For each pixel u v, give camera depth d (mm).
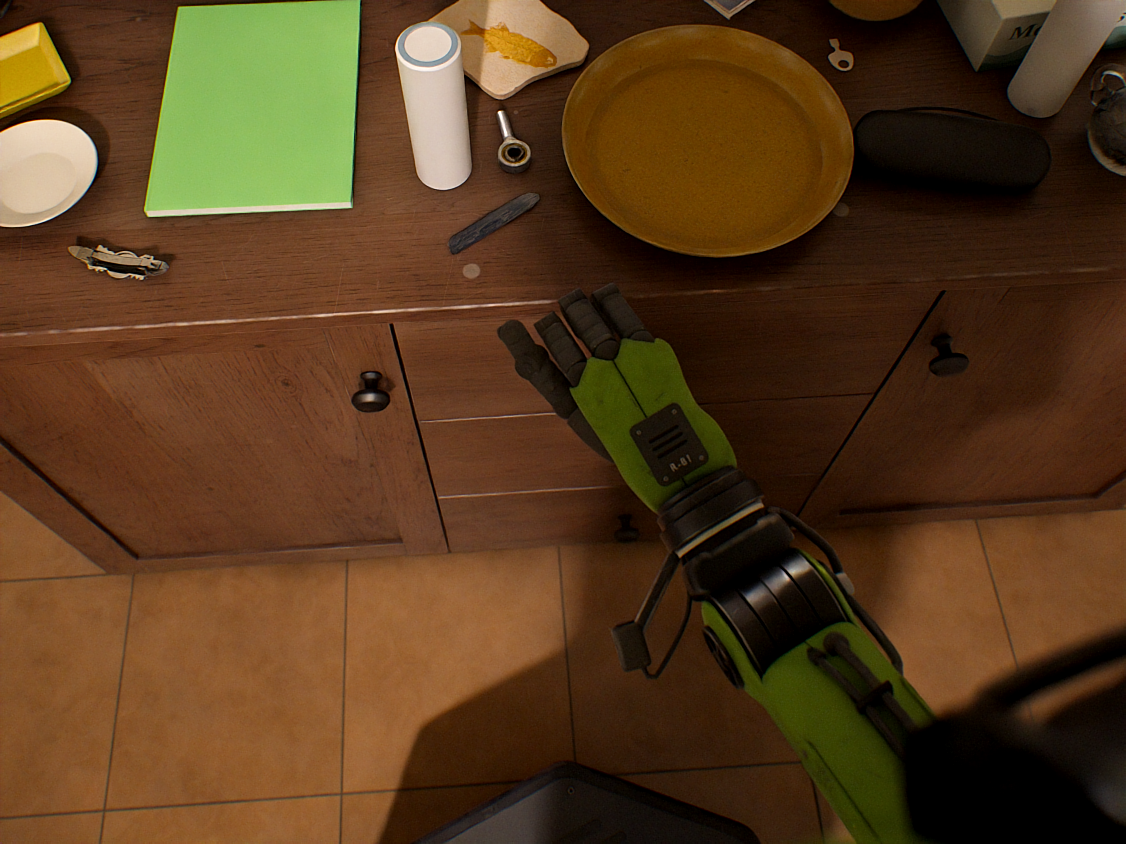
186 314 860
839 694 555
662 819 1156
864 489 1384
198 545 1413
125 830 1380
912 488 1393
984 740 176
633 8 1025
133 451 1126
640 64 976
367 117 961
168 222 906
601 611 1512
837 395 1096
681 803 1166
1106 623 1495
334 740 1431
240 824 1381
